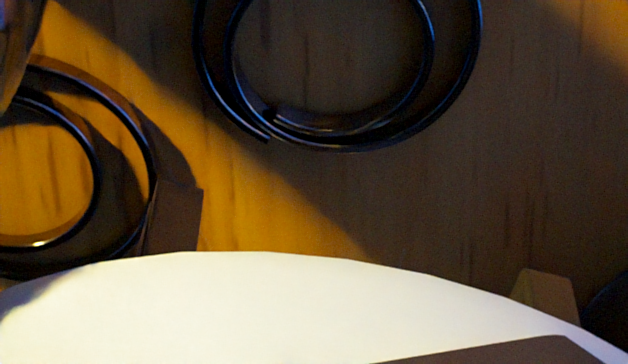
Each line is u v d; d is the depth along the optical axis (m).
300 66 0.198
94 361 0.097
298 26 0.195
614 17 0.193
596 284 0.215
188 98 0.201
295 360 0.097
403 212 0.210
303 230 0.212
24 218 0.212
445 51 0.196
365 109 0.200
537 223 0.210
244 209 0.210
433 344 0.101
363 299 0.104
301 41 0.196
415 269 0.215
